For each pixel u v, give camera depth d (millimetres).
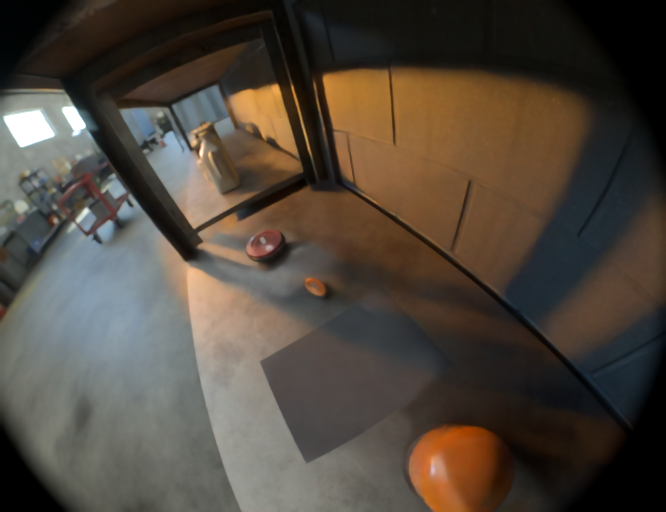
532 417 208
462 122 280
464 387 283
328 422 301
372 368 349
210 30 412
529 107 174
